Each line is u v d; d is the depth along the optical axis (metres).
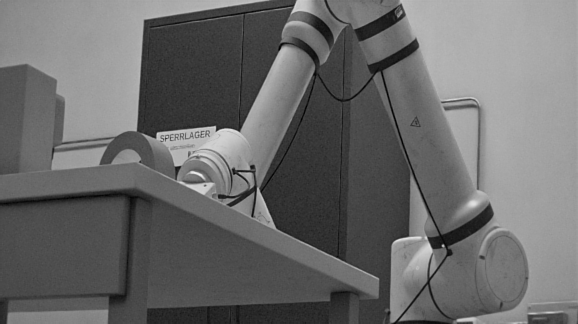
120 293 1.967
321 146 4.003
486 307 3.203
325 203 3.963
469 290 3.202
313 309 3.916
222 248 2.297
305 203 3.992
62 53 5.056
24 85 2.166
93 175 2.000
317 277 2.479
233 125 4.152
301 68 3.184
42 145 2.193
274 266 2.409
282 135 3.141
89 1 5.045
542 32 4.219
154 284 2.622
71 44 5.045
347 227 3.918
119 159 2.377
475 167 4.237
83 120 4.952
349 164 3.954
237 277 2.516
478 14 4.329
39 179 2.044
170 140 4.242
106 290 1.971
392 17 3.156
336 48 4.042
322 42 3.215
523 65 4.227
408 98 3.172
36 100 2.187
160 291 2.685
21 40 5.159
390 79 3.173
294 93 3.164
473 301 3.211
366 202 4.036
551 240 4.081
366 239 4.021
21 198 2.056
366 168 4.050
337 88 4.016
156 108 4.291
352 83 4.004
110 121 4.897
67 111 4.994
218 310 4.055
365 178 4.040
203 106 4.214
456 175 3.200
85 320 4.785
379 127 4.146
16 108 2.164
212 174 2.802
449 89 4.326
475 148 4.249
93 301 2.832
